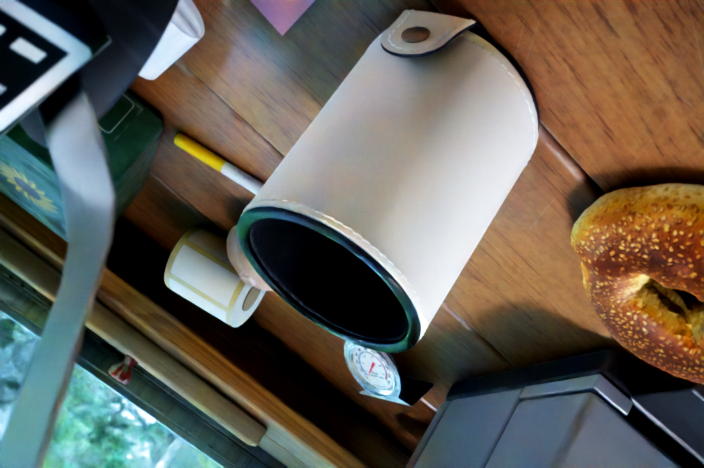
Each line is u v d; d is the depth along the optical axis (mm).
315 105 320
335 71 292
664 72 208
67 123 79
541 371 392
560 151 261
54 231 501
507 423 391
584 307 336
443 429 460
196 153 414
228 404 644
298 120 338
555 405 355
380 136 214
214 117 381
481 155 225
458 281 383
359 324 269
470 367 473
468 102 223
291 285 271
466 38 229
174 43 316
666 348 280
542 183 279
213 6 301
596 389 336
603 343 354
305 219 204
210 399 636
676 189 234
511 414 393
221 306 497
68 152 77
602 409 335
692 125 218
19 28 69
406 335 236
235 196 453
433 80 223
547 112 246
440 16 231
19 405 52
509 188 249
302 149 225
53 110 81
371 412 710
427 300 221
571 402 343
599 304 287
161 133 425
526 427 366
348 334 269
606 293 278
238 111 362
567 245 303
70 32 72
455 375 500
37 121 97
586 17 207
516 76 233
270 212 213
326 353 627
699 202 228
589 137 245
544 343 388
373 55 240
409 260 210
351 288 278
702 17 188
